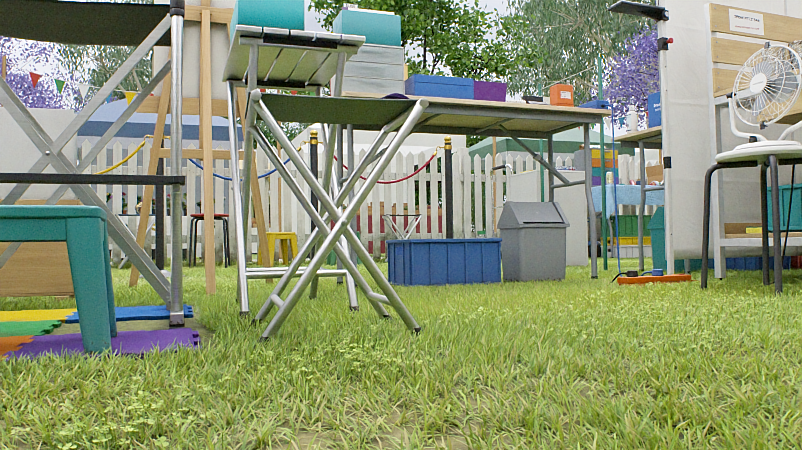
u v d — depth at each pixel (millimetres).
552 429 583
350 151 2479
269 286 2475
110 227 1383
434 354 938
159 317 1585
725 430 539
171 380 786
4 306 1805
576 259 4183
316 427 624
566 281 2678
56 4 1423
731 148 2781
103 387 736
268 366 854
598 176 6372
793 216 2215
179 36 1416
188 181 5431
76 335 1230
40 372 857
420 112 1168
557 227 2719
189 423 641
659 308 1462
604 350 973
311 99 1157
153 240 5336
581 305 1632
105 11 1481
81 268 1016
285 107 1223
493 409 648
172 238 1398
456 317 1349
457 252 2529
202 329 1387
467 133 2982
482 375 859
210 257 2181
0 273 1962
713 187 2506
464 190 6299
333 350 1006
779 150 1834
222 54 2654
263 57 1705
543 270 2694
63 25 1563
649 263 4431
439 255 2503
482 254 2559
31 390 784
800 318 1243
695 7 2747
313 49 1580
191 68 2624
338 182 2633
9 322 1457
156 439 587
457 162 6280
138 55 1430
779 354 894
